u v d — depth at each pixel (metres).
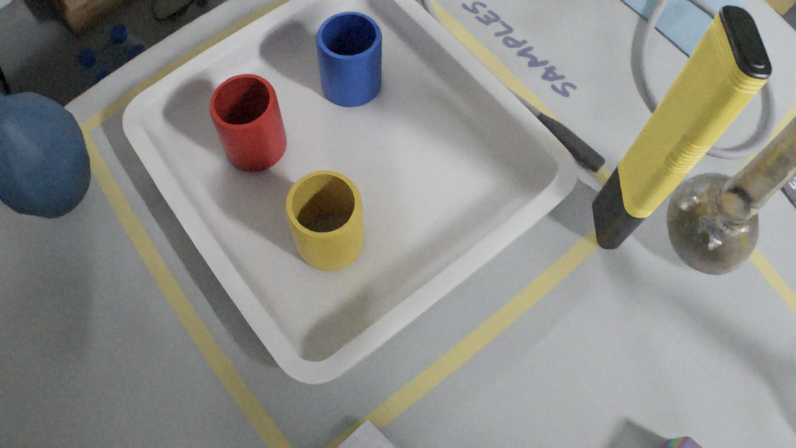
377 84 0.329
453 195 0.317
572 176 0.304
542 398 0.283
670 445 0.262
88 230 0.306
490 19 0.369
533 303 0.301
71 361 0.278
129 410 0.271
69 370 0.276
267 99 0.303
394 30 0.354
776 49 0.377
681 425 0.278
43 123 0.259
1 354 0.276
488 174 0.323
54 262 0.298
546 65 0.357
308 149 0.324
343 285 0.297
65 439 0.263
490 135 0.331
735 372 0.289
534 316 0.298
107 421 0.268
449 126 0.333
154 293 0.295
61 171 0.272
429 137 0.330
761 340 0.296
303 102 0.335
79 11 1.108
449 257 0.302
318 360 0.273
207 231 0.285
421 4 0.371
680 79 0.214
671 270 0.310
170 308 0.292
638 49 0.366
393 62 0.348
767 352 0.293
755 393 0.285
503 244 0.289
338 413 0.277
